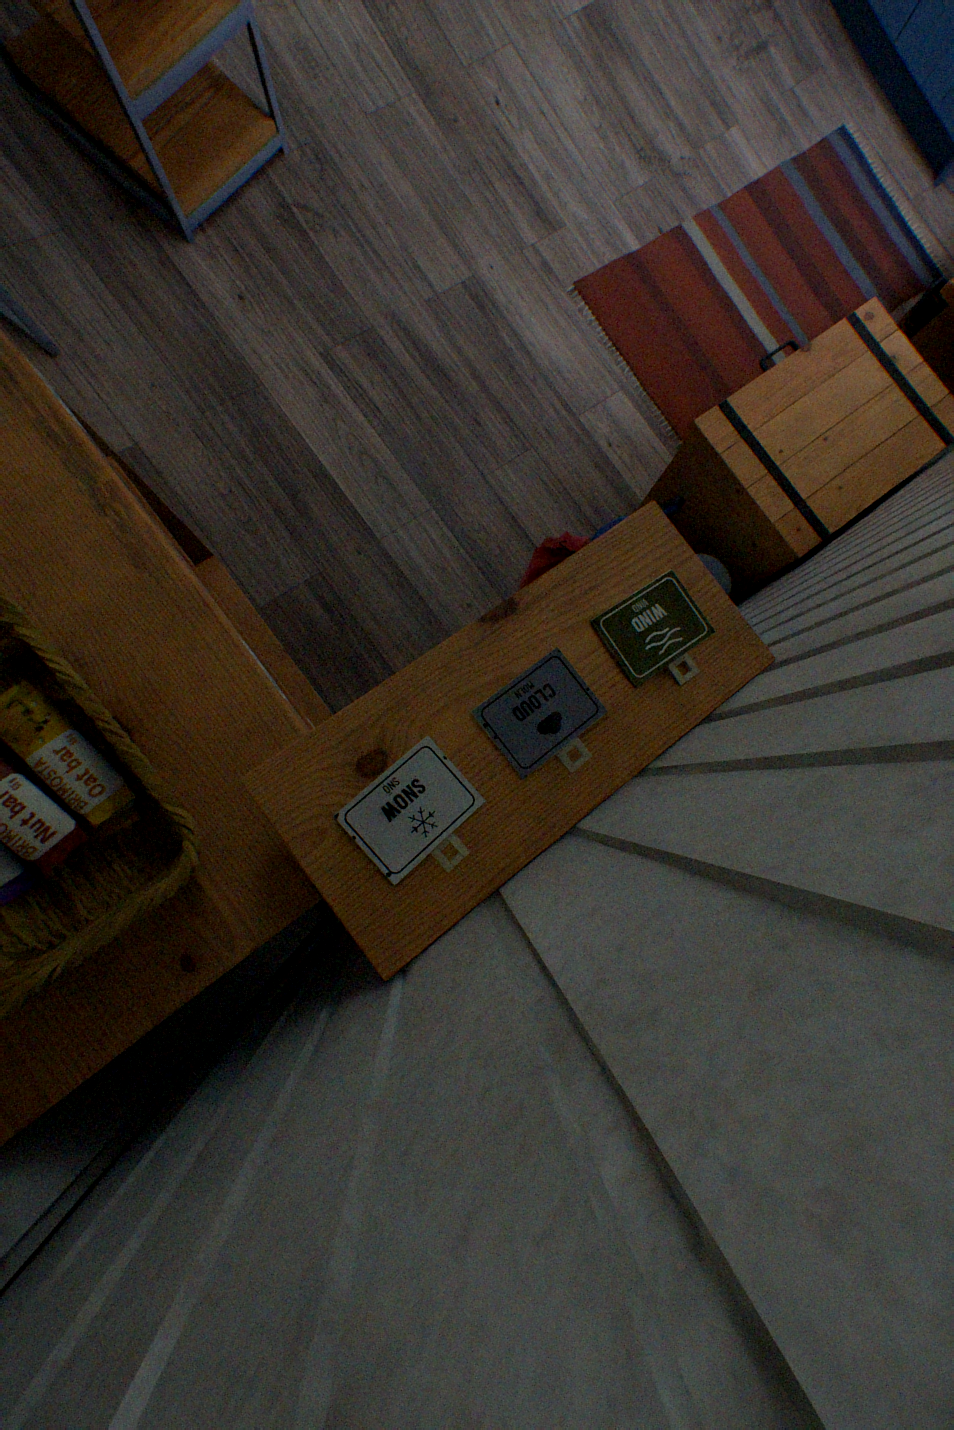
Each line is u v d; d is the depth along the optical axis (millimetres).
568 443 1516
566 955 204
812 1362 70
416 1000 273
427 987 280
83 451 431
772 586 1088
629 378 1584
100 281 1366
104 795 361
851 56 1886
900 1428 63
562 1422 81
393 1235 135
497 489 1456
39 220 1365
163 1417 143
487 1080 164
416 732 369
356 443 1410
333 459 1392
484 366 1510
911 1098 85
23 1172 376
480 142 1620
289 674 1190
